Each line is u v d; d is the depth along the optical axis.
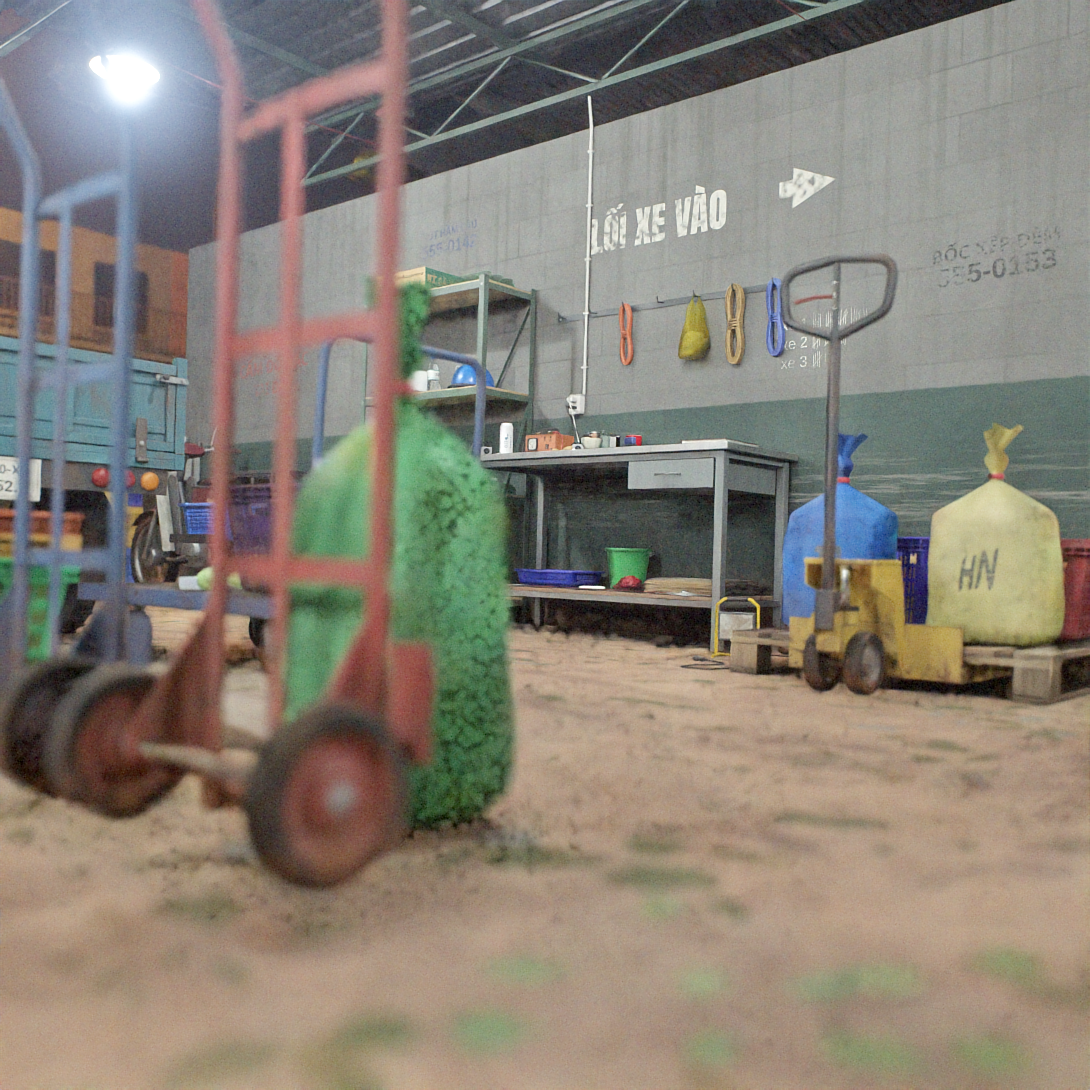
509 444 5.313
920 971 0.981
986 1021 0.876
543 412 5.783
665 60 5.219
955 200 4.366
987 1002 0.915
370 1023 0.839
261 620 3.931
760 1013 0.879
